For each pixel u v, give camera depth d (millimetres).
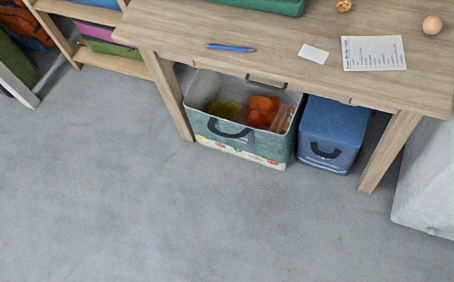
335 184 1678
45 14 1765
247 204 1689
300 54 1060
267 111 1744
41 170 1877
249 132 1445
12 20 1947
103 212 1753
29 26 1982
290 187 1696
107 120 1948
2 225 1786
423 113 969
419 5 1080
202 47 1110
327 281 1526
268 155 1613
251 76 1177
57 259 1690
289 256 1581
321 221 1622
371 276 1514
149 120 1919
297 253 1582
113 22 1591
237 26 1126
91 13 1626
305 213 1643
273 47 1081
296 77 1033
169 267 1620
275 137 1459
